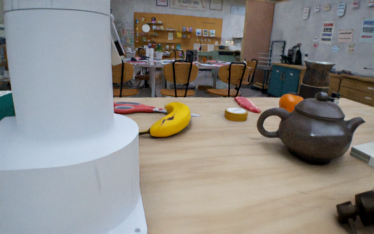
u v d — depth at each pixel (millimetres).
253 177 271
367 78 2607
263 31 5440
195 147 343
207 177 266
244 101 608
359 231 182
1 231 136
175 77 2335
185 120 391
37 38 130
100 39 157
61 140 153
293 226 193
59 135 152
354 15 3166
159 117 473
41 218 143
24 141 154
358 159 323
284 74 4222
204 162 300
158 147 336
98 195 157
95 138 168
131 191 190
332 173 283
